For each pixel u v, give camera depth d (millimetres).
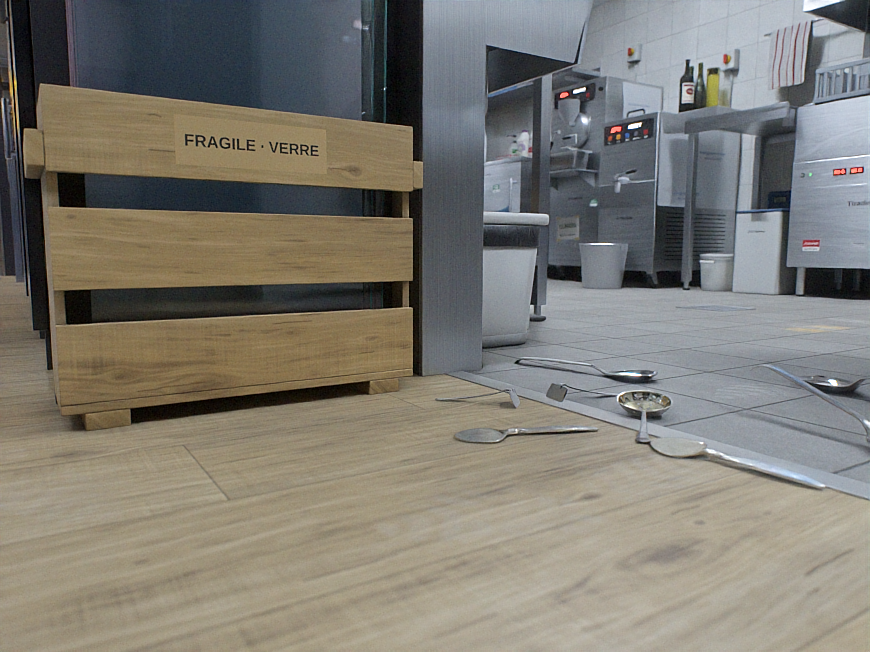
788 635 374
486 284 1418
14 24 873
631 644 365
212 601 408
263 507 556
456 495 584
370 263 962
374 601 408
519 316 1483
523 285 1473
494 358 1317
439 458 687
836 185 2889
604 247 3583
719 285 3463
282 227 887
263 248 876
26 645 362
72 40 815
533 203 1962
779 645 364
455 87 1103
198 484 610
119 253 785
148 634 373
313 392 1001
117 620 387
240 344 873
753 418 855
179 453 701
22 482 613
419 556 468
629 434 779
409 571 446
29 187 901
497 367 1217
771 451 715
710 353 1389
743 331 1765
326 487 603
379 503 566
